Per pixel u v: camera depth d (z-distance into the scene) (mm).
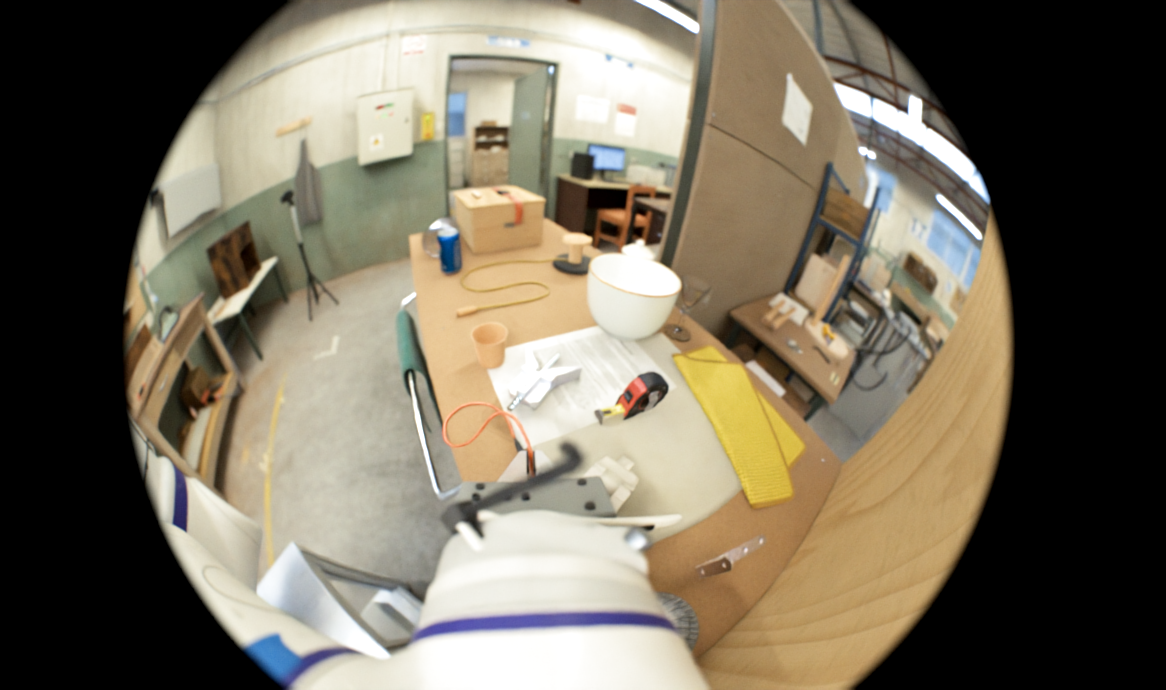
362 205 2046
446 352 514
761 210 818
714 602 219
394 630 403
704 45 367
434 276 736
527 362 472
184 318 451
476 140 5213
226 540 92
